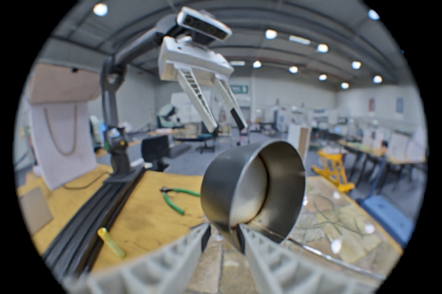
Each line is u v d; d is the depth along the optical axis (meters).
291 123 8.996
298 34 5.204
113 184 0.287
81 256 0.060
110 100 0.270
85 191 0.261
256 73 12.956
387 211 0.387
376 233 0.086
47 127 0.156
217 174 0.082
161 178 0.434
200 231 0.067
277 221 0.108
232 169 0.070
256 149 0.068
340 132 5.224
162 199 0.310
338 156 1.493
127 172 0.351
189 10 0.088
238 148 0.094
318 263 0.107
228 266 0.139
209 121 0.106
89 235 0.103
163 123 2.982
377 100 4.989
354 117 9.071
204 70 0.147
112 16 2.233
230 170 0.071
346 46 2.951
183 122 5.667
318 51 6.356
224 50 9.545
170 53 0.105
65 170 0.264
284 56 9.212
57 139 0.218
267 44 7.705
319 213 0.223
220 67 0.156
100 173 0.417
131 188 0.320
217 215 0.067
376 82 4.401
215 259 0.152
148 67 11.227
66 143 0.272
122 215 0.218
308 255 0.129
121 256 0.114
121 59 0.204
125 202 0.265
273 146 0.103
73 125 0.305
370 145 1.364
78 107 0.317
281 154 0.111
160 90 14.741
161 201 0.301
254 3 3.309
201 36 0.133
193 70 0.140
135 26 4.036
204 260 0.150
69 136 0.288
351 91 8.664
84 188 0.275
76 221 0.112
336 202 0.242
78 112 0.323
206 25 0.114
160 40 0.179
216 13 3.465
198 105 0.111
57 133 0.215
